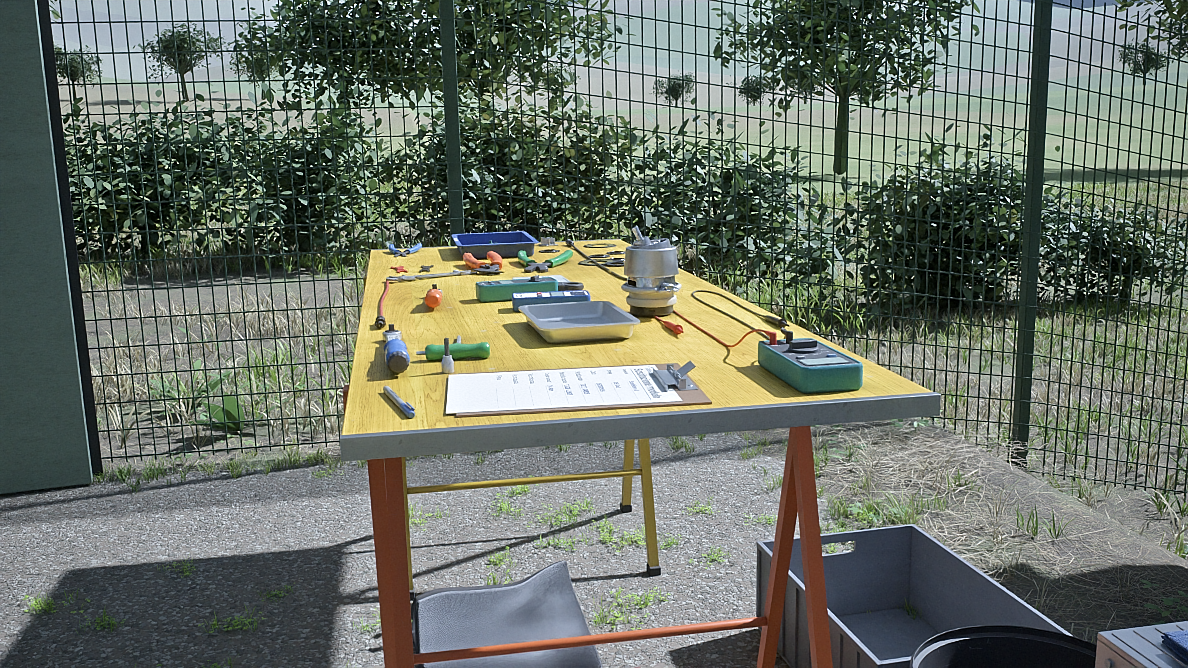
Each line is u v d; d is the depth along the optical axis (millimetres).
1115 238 10671
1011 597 2171
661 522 3218
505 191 10294
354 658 2433
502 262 2806
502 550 3035
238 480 3697
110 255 10290
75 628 2609
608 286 2351
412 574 2885
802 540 1710
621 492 3488
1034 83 4233
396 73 32415
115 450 4086
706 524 3193
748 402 1360
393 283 2476
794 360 1435
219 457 3968
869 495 3363
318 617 2642
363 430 1275
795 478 1725
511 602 2630
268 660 2432
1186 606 2584
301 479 3693
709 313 1993
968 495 3383
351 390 1472
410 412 1319
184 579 2885
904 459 3754
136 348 5498
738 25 37728
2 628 2617
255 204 8505
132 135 9955
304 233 9164
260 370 5192
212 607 2711
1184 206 22256
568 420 1294
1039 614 2087
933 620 2487
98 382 4735
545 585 2628
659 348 1696
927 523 3138
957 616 2381
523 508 3363
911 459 3704
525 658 2304
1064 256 10844
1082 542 2988
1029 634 1867
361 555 3022
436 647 2427
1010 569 2777
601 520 3246
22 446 3571
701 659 2392
